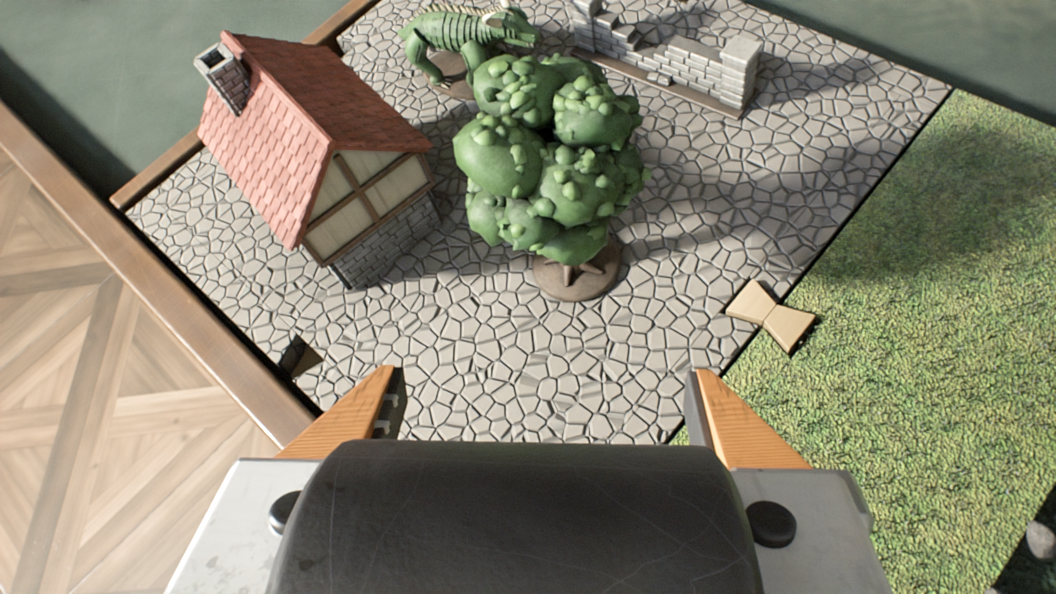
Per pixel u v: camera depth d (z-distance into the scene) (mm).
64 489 1197
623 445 77
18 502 1200
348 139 270
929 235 298
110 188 428
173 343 1304
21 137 431
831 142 330
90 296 1393
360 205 299
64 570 1127
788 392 277
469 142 231
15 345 1366
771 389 279
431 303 325
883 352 278
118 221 383
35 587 1121
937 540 243
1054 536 236
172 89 463
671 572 58
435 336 316
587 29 369
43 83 490
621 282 313
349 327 326
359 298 333
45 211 1532
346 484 67
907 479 254
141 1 517
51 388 1302
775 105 346
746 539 61
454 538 61
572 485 66
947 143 318
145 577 1098
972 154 312
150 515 1148
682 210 326
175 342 1304
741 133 341
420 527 62
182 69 471
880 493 254
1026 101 345
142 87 469
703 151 340
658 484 66
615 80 372
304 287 342
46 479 1212
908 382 271
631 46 361
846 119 334
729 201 324
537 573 59
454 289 326
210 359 329
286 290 343
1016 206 298
